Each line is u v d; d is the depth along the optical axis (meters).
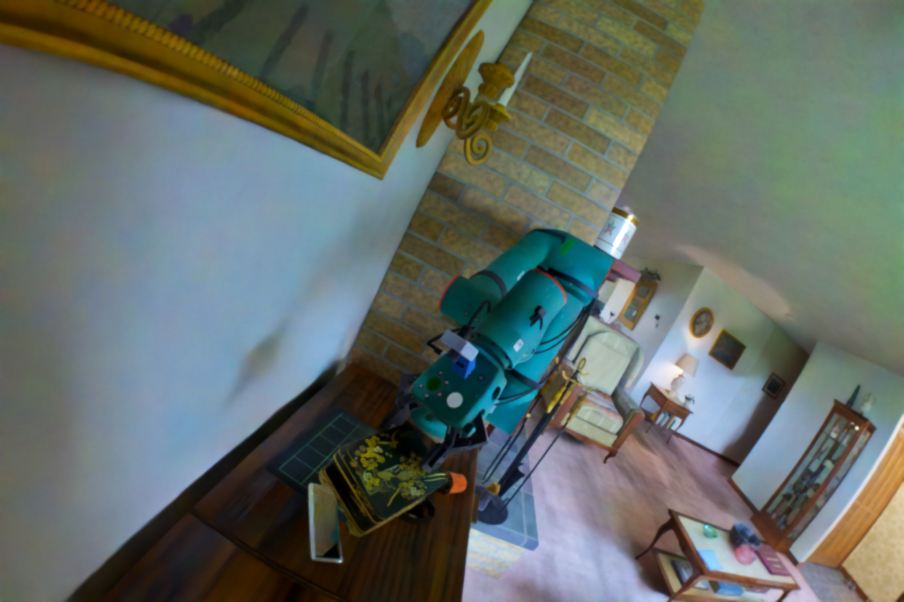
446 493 0.736
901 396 1.927
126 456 0.276
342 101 0.384
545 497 2.134
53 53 0.062
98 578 0.226
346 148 0.447
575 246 0.879
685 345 4.771
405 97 0.535
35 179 0.101
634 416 2.848
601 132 0.948
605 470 2.874
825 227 1.507
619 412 3.083
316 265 0.599
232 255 0.357
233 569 0.360
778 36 0.685
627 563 1.770
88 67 0.098
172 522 0.410
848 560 2.453
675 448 4.440
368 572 0.476
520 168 0.997
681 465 3.883
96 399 0.216
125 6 0.091
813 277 2.215
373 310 1.131
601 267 0.857
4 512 0.098
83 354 0.190
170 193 0.227
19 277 0.111
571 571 1.565
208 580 0.322
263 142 0.308
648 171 2.725
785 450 3.389
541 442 2.852
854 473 2.203
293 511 0.513
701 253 4.017
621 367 3.320
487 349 0.495
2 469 0.104
